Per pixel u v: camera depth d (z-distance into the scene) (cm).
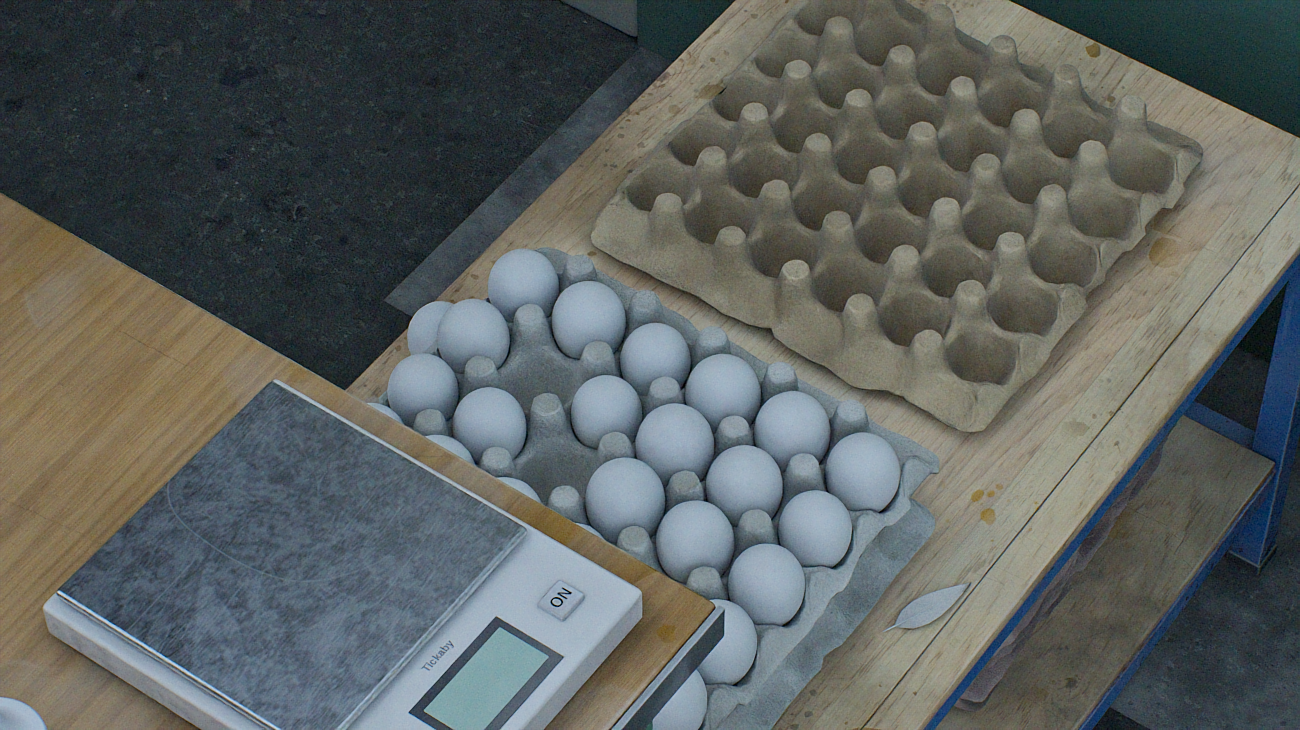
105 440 150.8
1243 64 240.5
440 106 278.5
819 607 184.7
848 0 222.3
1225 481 235.8
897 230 210.2
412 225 269.9
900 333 206.4
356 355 261.1
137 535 143.5
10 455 150.3
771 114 215.9
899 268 204.1
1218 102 219.9
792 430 187.8
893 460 187.2
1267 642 243.2
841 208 212.0
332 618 140.7
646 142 217.8
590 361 192.0
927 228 208.2
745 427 188.7
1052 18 249.6
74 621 141.4
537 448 190.8
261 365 153.6
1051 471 200.2
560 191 215.0
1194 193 214.7
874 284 207.0
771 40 220.4
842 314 203.4
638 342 192.3
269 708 137.7
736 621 179.1
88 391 152.7
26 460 150.1
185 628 140.3
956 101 213.6
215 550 143.0
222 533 143.5
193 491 145.0
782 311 204.9
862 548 187.1
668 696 143.9
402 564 142.5
